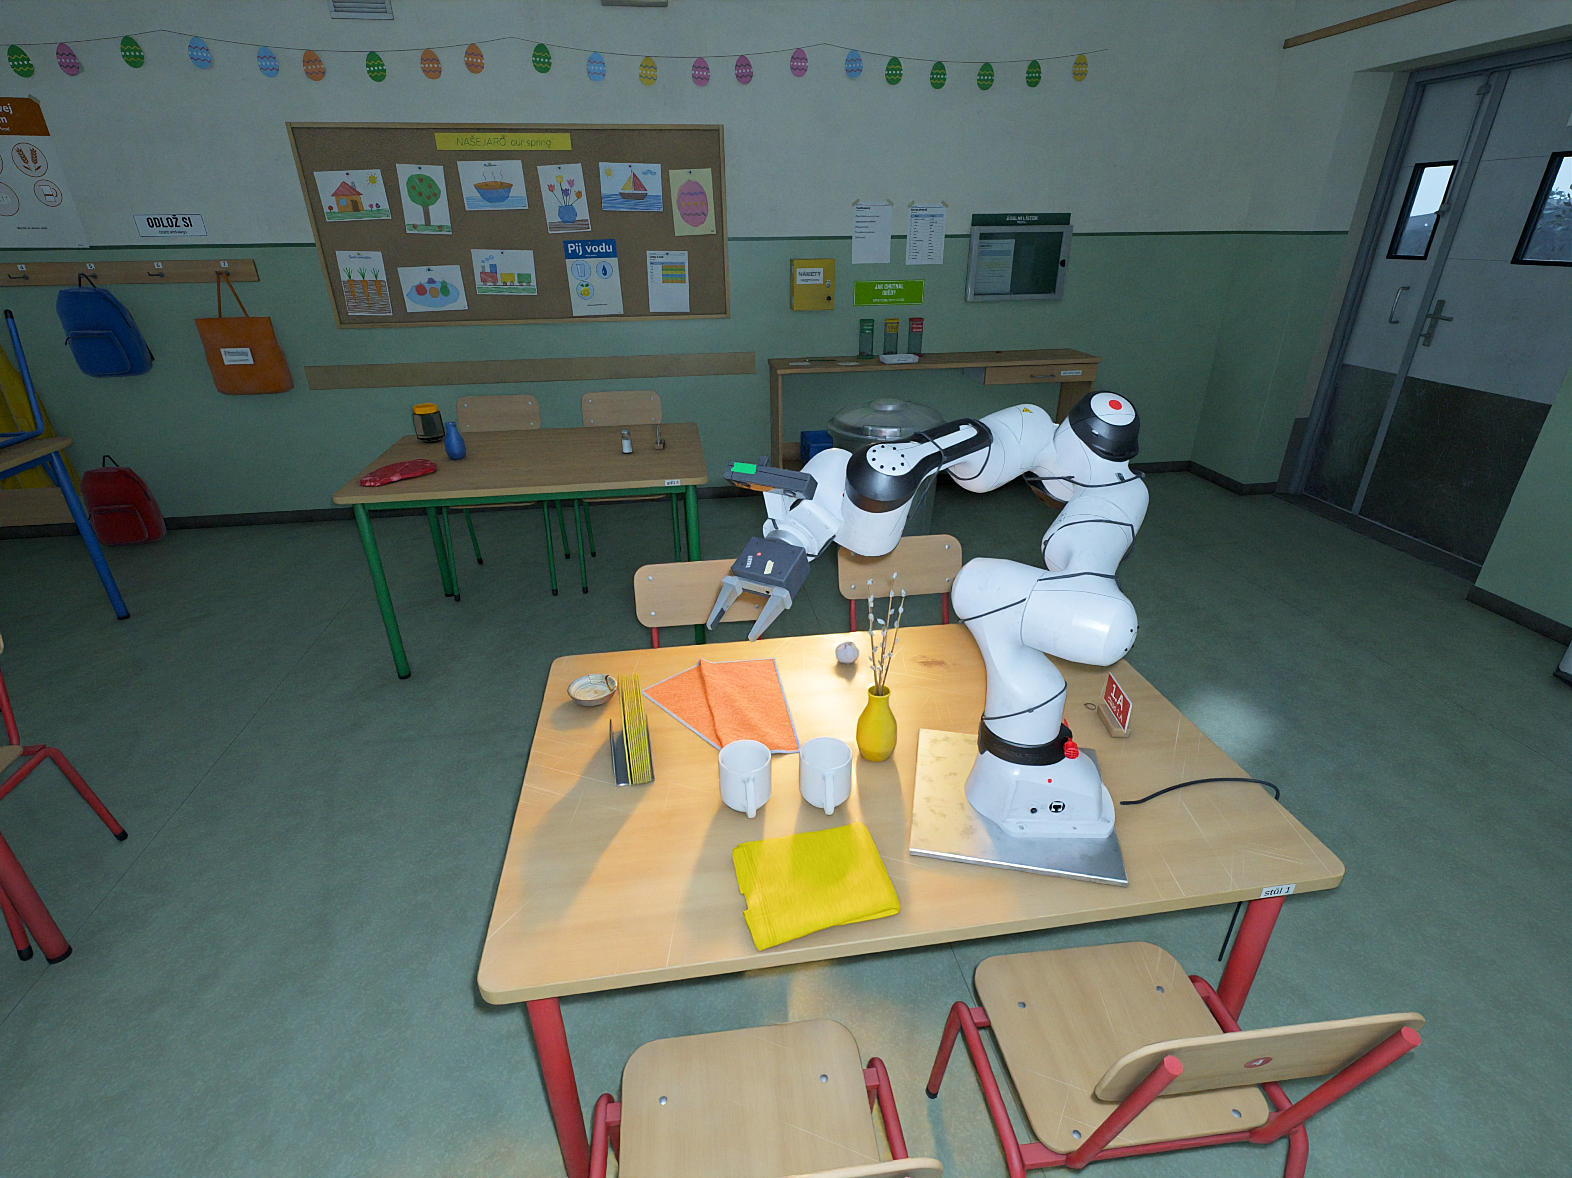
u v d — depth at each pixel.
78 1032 1.538
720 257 3.941
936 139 3.864
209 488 4.063
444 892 1.853
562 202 3.727
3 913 1.809
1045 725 1.078
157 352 3.754
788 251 3.986
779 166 3.810
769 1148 0.989
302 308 3.766
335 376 3.914
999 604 1.036
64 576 3.577
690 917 1.007
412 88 3.455
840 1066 1.084
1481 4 2.994
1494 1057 1.464
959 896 1.034
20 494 3.042
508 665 2.810
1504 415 3.342
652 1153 0.985
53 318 3.629
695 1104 1.039
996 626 1.049
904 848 1.114
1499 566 3.080
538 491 2.472
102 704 2.605
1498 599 3.086
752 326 4.122
